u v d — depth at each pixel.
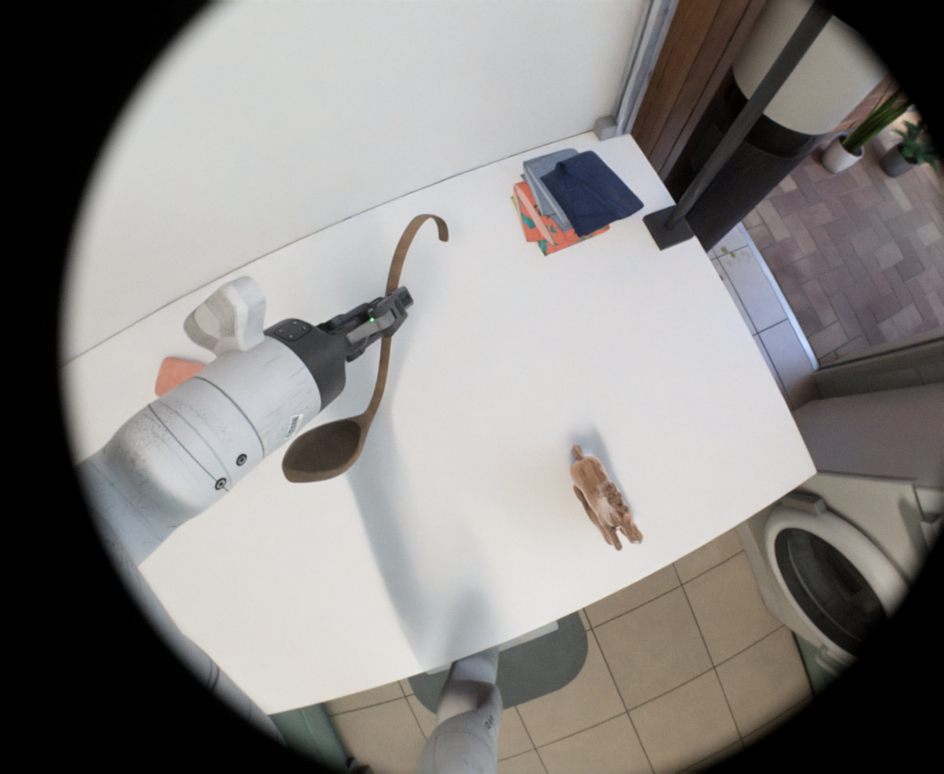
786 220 1.379
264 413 0.199
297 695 0.374
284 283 0.502
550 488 0.442
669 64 0.683
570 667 0.761
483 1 0.310
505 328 0.488
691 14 0.573
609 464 0.449
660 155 1.026
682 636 1.030
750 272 1.319
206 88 0.268
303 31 0.268
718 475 0.445
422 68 0.356
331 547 0.422
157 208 0.347
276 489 0.437
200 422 0.168
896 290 1.315
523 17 0.342
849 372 1.056
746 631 1.028
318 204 0.473
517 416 0.462
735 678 0.990
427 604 0.408
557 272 0.507
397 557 0.421
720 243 1.345
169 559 0.409
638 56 0.423
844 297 1.303
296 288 0.500
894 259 1.350
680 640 1.027
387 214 0.527
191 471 0.156
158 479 0.145
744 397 0.469
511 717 0.969
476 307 0.495
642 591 1.066
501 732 0.956
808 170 1.445
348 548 0.422
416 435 0.456
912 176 1.468
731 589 1.062
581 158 0.513
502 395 0.468
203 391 0.179
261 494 0.434
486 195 0.535
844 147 1.336
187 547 0.414
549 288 0.502
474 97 0.421
